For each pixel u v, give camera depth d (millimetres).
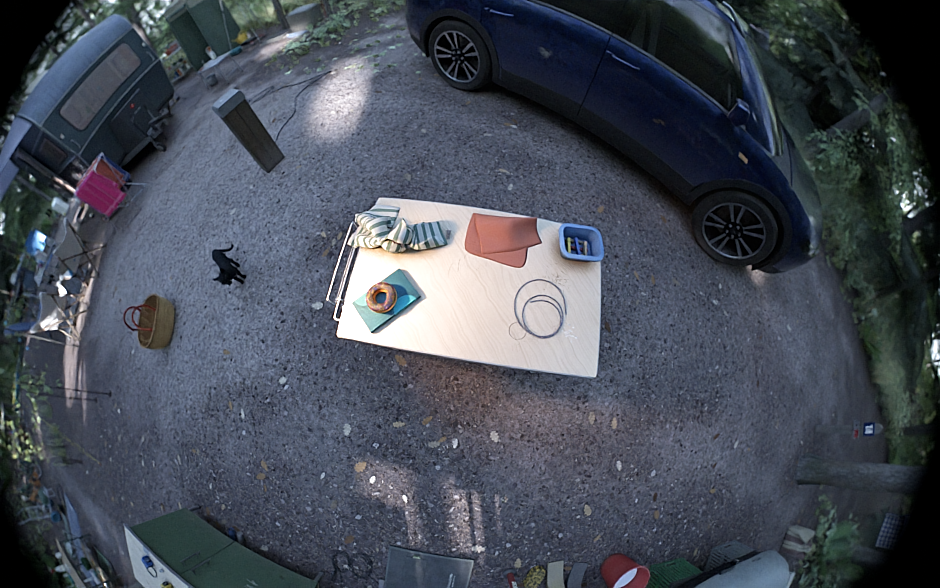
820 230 843
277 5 2496
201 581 625
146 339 1420
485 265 926
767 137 790
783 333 1544
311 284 1654
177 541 776
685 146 1226
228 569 822
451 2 1293
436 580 1181
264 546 1195
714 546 1116
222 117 1235
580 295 900
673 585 874
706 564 1074
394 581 1173
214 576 712
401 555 1228
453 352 854
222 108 1178
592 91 1391
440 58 1923
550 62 1388
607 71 1192
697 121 1036
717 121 941
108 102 1083
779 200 911
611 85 1260
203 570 704
